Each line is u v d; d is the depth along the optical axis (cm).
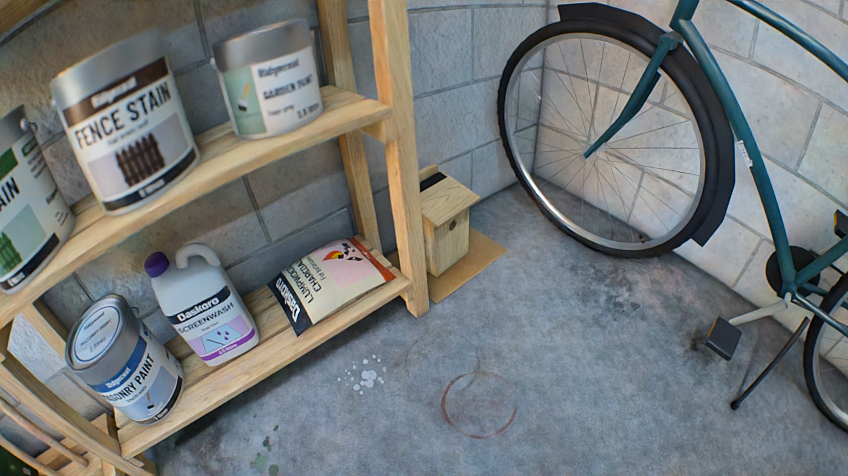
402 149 60.8
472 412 71.8
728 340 64.4
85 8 28.2
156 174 36.9
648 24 54.9
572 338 84.5
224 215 68.5
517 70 89.8
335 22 58.5
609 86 98.4
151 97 32.7
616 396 71.4
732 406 62.7
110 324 46.2
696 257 99.2
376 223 93.9
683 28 48.3
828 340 63.0
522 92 113.6
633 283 96.8
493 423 69.6
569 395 73.1
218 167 42.9
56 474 39.9
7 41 18.5
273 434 67.2
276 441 66.0
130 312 49.1
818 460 44.0
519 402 72.9
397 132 58.1
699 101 55.3
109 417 60.7
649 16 75.5
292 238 84.0
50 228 29.3
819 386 52.8
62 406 34.7
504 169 129.2
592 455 62.0
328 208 87.1
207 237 67.8
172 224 60.6
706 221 69.6
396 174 64.1
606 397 71.6
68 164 38.9
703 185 65.0
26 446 40.5
